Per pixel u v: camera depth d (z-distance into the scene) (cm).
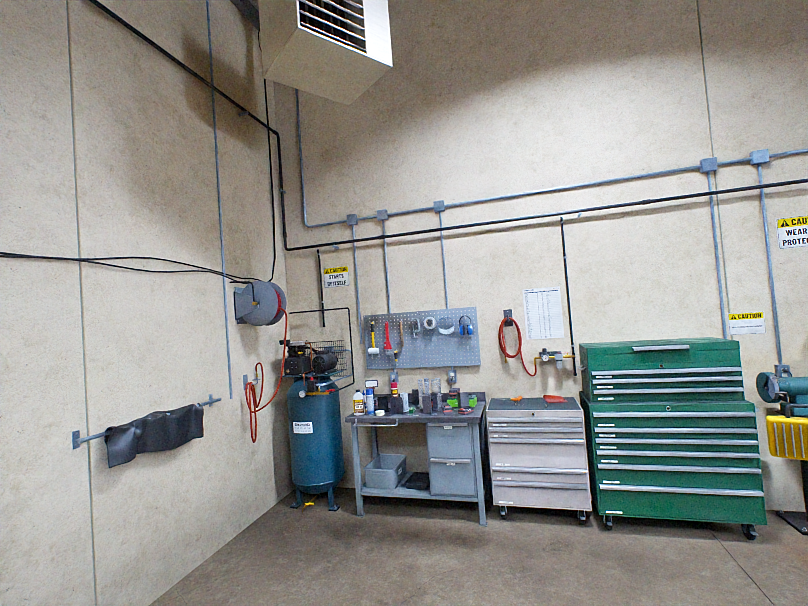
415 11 409.7
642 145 349.5
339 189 431.9
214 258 345.3
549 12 372.7
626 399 304.9
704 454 281.8
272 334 416.8
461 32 396.0
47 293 220.5
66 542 219.5
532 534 311.0
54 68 233.5
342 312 429.3
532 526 322.4
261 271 407.5
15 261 207.6
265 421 394.0
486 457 375.6
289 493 421.6
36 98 223.2
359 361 423.0
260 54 437.6
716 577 248.5
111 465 234.0
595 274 359.0
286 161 451.0
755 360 324.5
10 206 207.4
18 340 206.0
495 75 386.1
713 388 286.2
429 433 341.9
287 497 412.1
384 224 415.8
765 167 324.1
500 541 304.8
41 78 226.4
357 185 425.9
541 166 373.2
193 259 322.6
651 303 346.2
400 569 279.9
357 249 425.1
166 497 281.3
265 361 401.8
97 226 250.1
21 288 209.1
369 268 421.0
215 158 356.6
